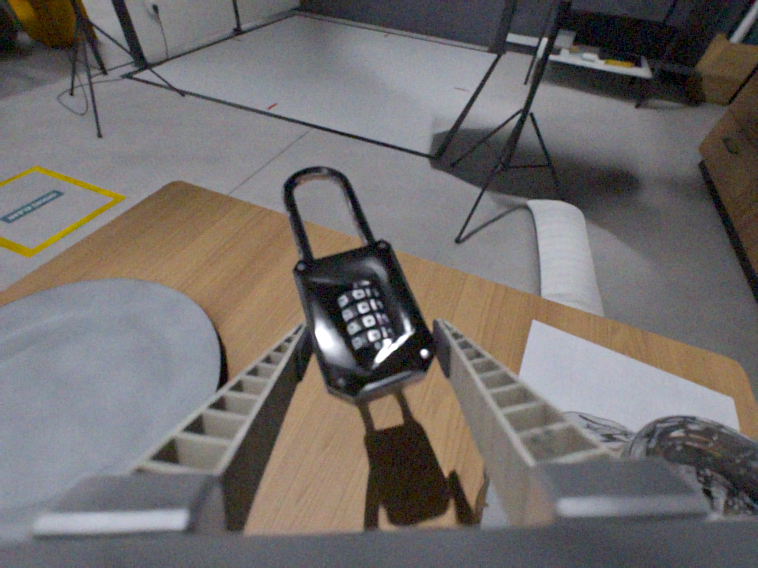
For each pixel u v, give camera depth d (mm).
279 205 1782
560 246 1568
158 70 2820
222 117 2371
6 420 304
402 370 147
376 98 2765
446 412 343
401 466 308
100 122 2208
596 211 1952
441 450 319
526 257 1657
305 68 3090
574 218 1714
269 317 402
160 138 2132
